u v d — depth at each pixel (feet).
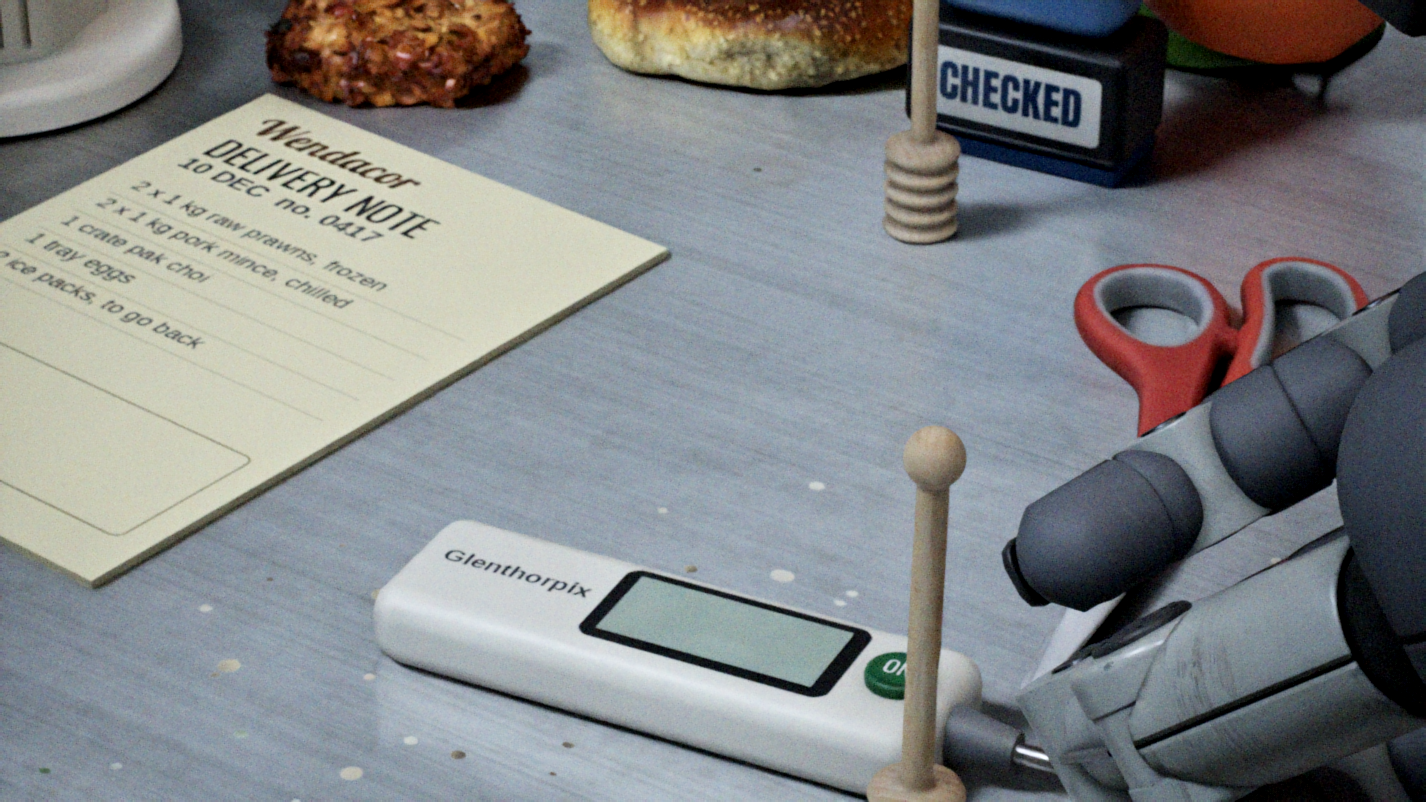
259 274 3.482
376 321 3.411
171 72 3.843
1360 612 1.947
